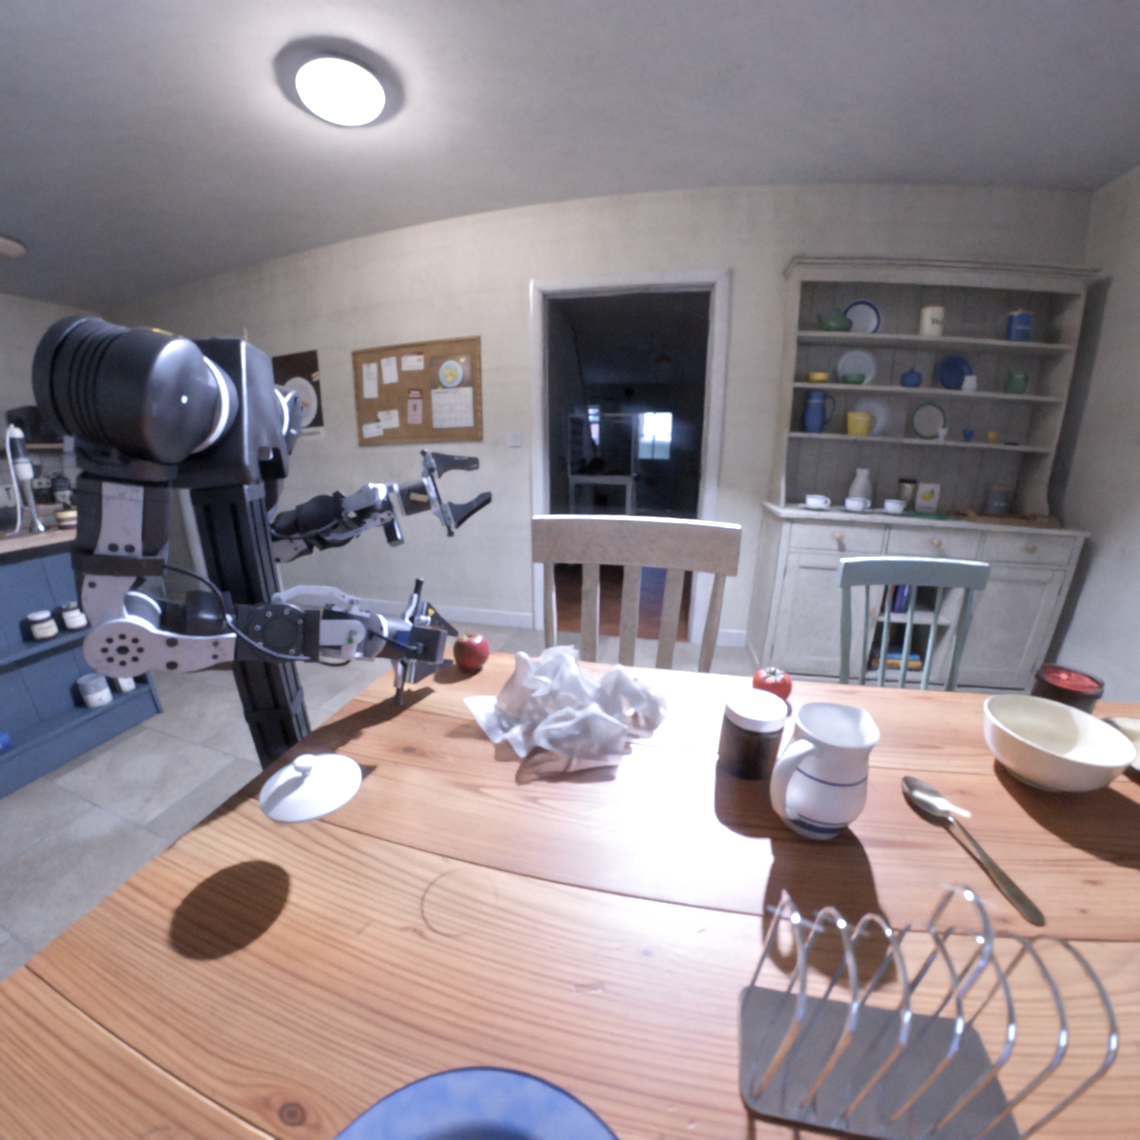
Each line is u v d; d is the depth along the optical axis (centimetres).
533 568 272.6
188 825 121.9
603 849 38.3
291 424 58.4
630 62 120.7
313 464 290.2
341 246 240.6
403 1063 21.9
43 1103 16.7
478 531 275.9
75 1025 20.8
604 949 29.3
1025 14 85.0
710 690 65.6
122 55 98.5
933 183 166.5
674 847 38.2
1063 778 36.9
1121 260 141.3
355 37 107.2
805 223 186.3
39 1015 20.8
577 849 38.3
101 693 155.9
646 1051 22.8
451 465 76.8
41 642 136.0
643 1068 21.9
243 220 203.2
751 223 192.0
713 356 214.9
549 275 221.4
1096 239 151.7
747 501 233.3
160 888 31.3
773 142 155.0
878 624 233.5
